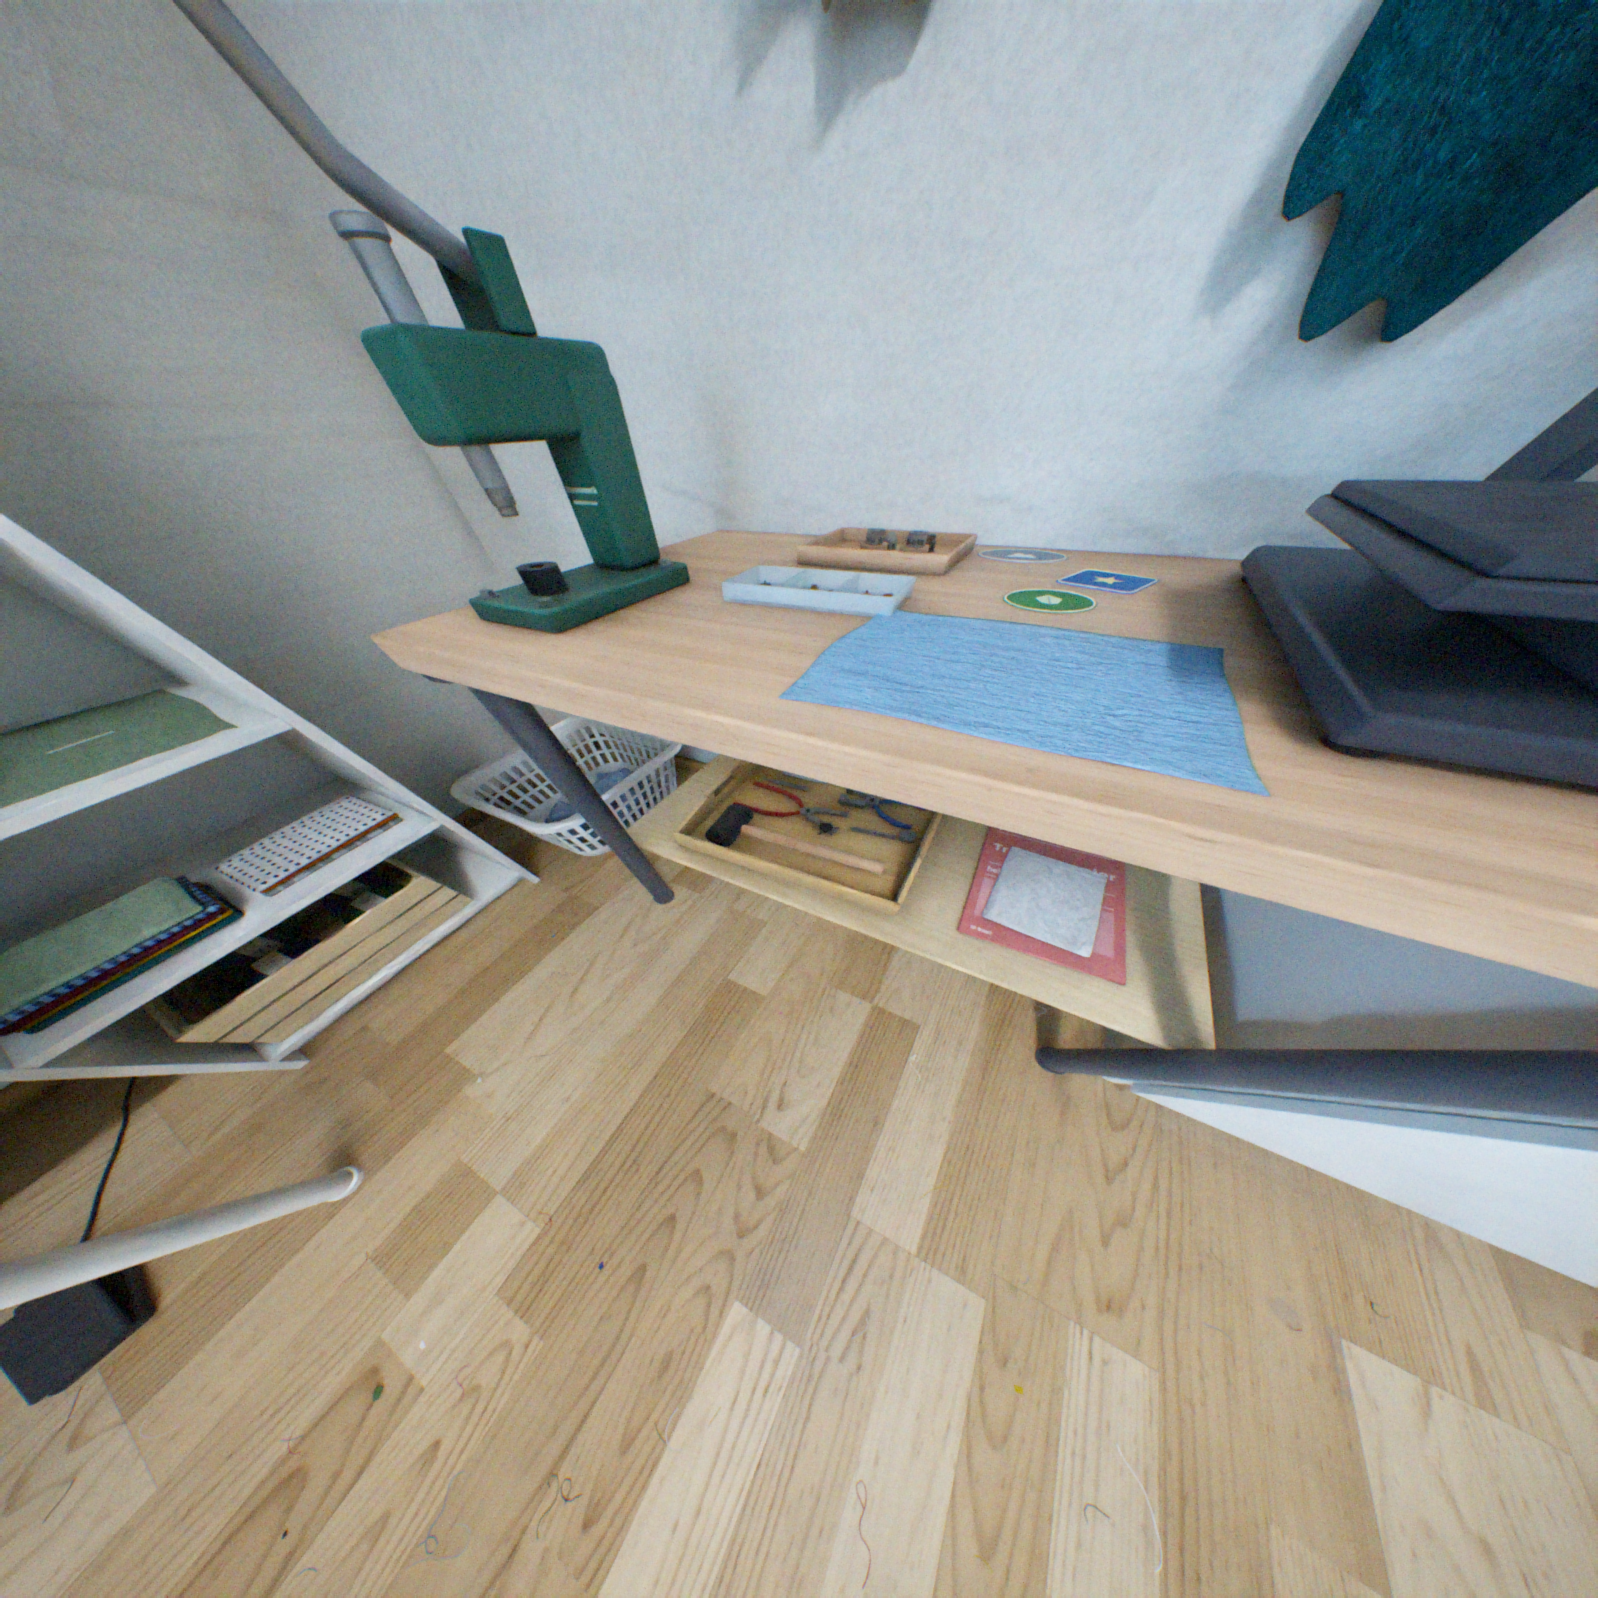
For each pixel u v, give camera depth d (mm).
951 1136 652
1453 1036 353
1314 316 294
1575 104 222
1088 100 284
